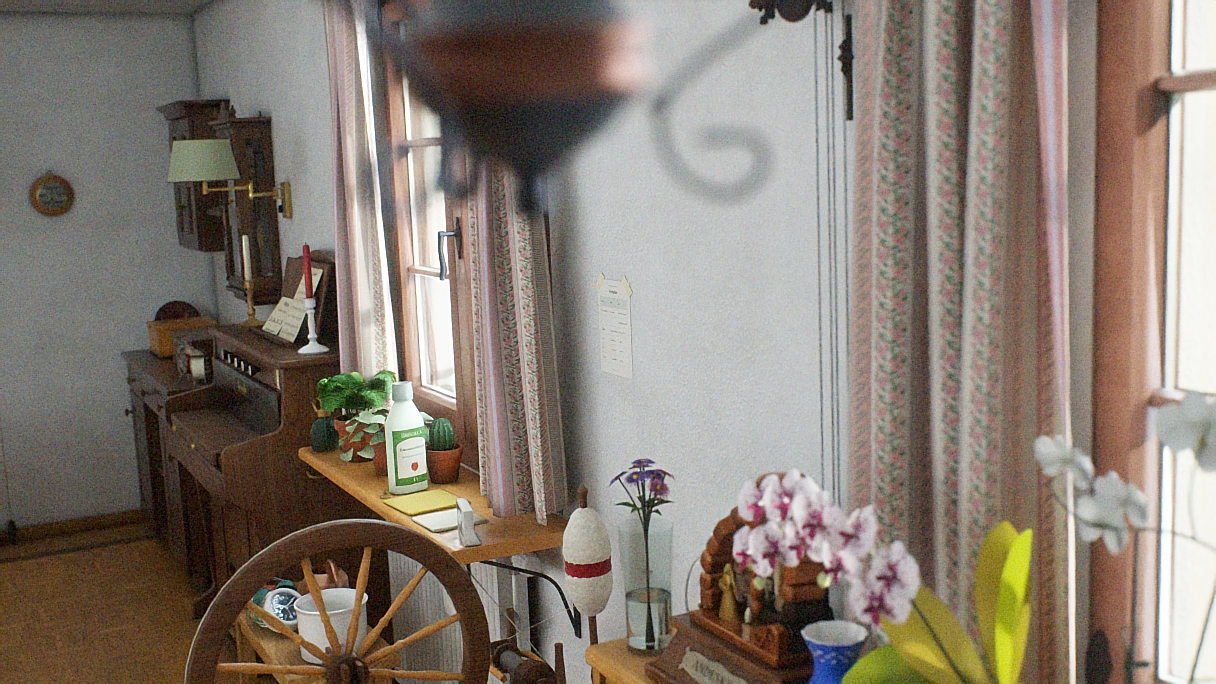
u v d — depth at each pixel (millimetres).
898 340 1570
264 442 3728
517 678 2448
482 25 424
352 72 3479
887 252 1560
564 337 2756
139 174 5830
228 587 2161
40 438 5761
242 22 5031
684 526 2385
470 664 2378
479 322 2841
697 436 2311
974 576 1463
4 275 5623
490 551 2686
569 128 445
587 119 446
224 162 4222
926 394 1593
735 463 2208
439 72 432
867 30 1577
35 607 4866
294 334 4043
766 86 2017
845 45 1788
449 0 440
